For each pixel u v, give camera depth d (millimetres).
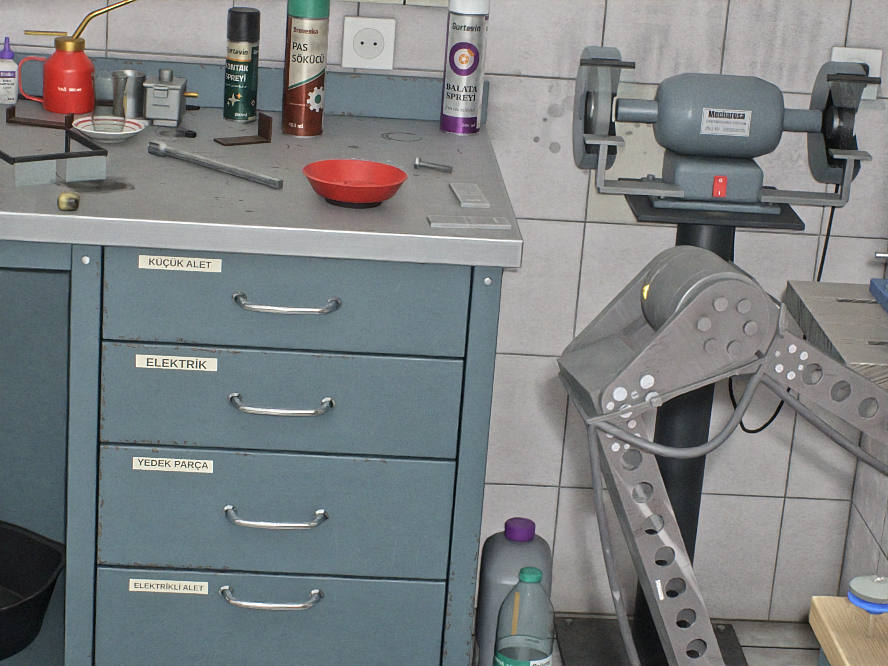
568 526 3724
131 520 2960
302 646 3036
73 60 3306
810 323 2259
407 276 2869
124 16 3399
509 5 3426
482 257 2824
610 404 1401
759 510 3734
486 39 3353
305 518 2973
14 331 3421
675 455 1395
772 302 1438
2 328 3418
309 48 3237
